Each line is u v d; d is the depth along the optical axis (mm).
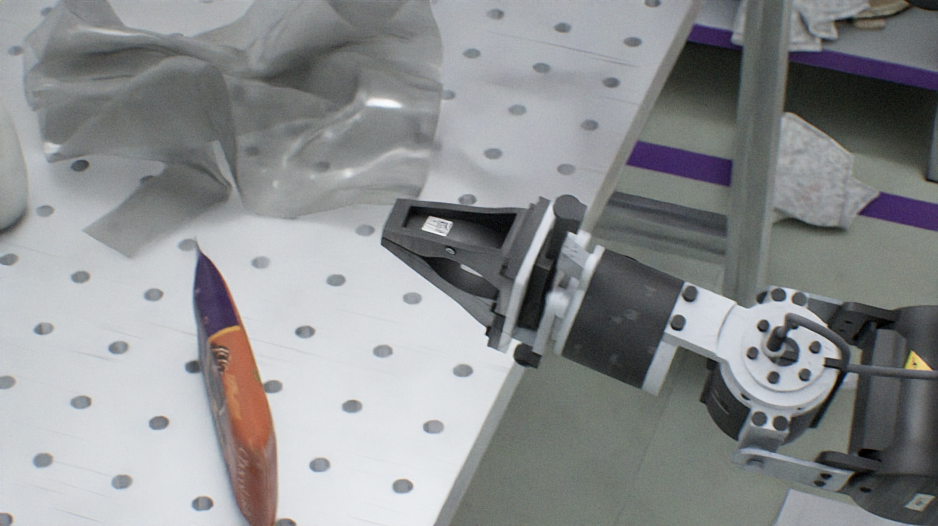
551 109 1642
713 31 2816
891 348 1137
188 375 1446
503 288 1119
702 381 2590
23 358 1458
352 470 1385
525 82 1665
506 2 1738
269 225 1551
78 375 1446
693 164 2872
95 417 1419
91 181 1587
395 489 1383
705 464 2496
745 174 2372
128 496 1370
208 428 1412
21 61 1689
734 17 2826
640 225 2460
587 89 1658
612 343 1126
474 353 1459
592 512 2447
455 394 1432
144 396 1432
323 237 1542
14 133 1524
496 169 1593
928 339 1132
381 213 1559
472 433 1407
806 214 2760
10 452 1397
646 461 2501
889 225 2785
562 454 2509
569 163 1597
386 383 1439
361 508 1362
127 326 1479
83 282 1525
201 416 1419
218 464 1389
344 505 1364
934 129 2921
